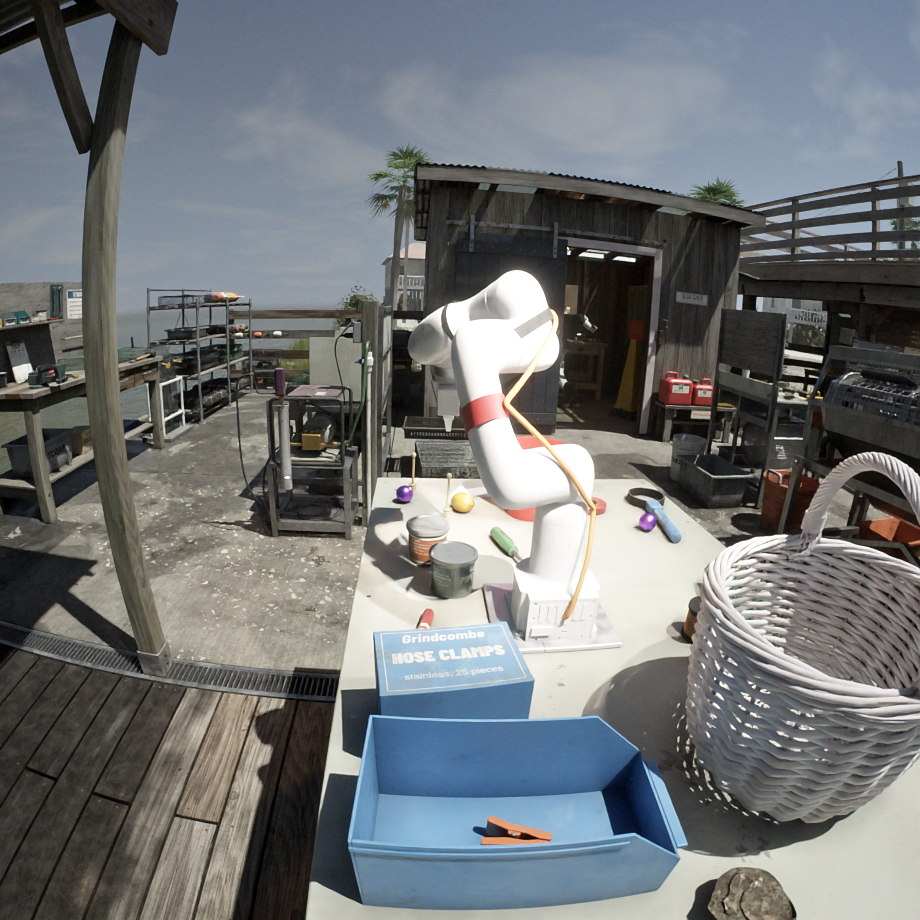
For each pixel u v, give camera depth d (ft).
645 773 1.336
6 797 2.735
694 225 16.613
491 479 2.177
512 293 2.473
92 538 8.329
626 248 16.619
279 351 25.758
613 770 1.441
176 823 3.267
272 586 7.645
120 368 11.370
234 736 4.539
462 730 1.368
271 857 3.170
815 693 1.008
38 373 8.250
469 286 16.481
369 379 9.264
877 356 6.821
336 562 8.597
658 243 16.535
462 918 1.000
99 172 3.764
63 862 2.366
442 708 1.550
